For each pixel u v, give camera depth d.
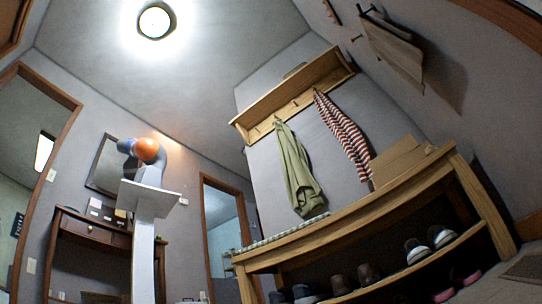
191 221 2.293
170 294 1.504
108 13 1.450
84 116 1.714
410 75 0.609
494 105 0.316
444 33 0.370
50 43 1.361
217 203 4.375
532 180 0.232
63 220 0.899
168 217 2.055
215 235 5.131
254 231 3.176
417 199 0.812
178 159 2.709
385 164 0.813
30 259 0.687
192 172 2.806
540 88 0.147
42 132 2.019
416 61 0.486
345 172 1.184
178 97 2.395
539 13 0.081
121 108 2.252
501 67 0.237
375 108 1.241
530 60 0.148
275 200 1.393
